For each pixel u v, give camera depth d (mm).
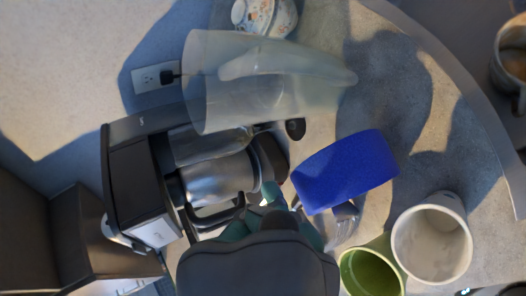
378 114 170
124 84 240
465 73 65
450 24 81
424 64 96
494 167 79
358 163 130
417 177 161
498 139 65
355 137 130
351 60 159
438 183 141
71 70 117
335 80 193
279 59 250
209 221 333
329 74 195
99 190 467
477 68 92
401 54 109
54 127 172
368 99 171
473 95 70
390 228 216
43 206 250
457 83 78
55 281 235
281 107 305
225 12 191
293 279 59
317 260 75
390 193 200
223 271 63
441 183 138
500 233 85
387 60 126
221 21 209
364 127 194
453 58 66
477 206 106
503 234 82
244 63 333
